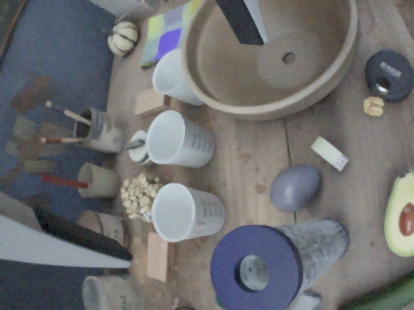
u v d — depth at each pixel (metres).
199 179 0.516
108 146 0.639
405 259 0.287
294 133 0.427
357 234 0.339
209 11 0.444
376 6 0.370
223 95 0.411
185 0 0.669
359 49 0.383
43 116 0.622
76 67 0.734
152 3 0.726
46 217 0.056
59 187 0.632
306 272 0.174
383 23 0.360
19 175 0.537
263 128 0.461
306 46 0.431
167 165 0.572
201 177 0.515
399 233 0.274
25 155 0.559
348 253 0.340
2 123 0.512
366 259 0.322
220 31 0.463
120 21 0.760
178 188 0.447
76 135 0.637
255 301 0.156
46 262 0.052
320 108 0.409
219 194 0.485
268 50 0.474
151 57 0.663
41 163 0.596
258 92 0.441
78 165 0.697
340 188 0.368
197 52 0.447
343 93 0.390
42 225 0.052
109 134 0.624
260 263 0.206
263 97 0.426
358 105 0.373
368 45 0.374
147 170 0.605
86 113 0.643
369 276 0.312
